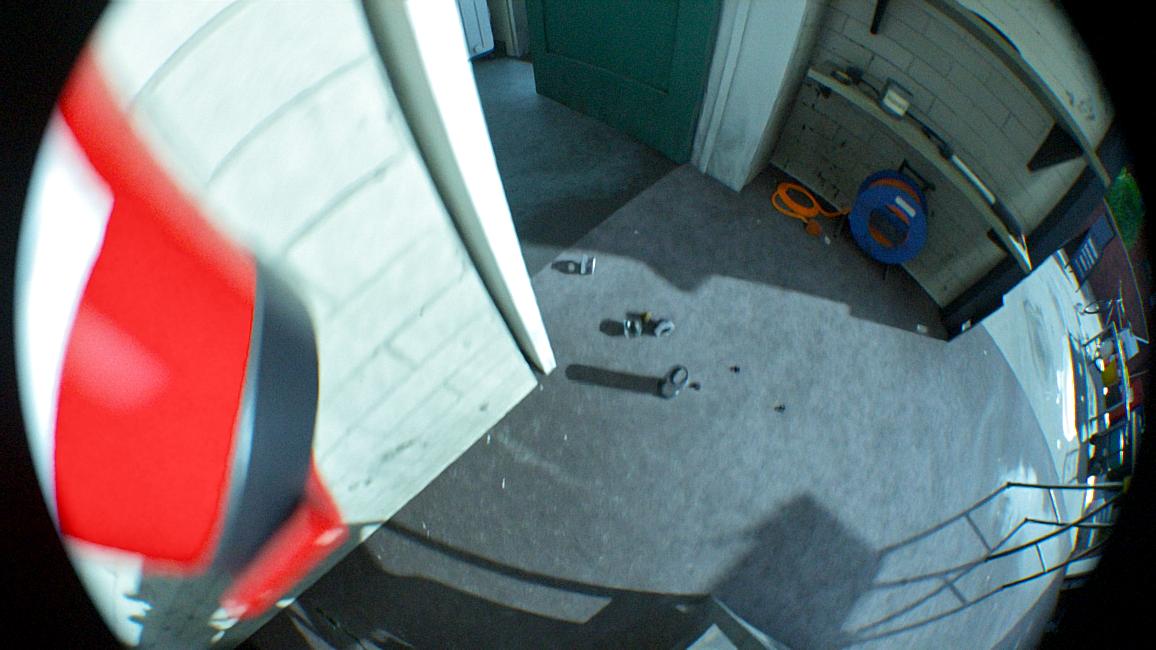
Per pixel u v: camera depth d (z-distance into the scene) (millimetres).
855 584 446
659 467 639
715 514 585
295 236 158
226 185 99
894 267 863
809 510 563
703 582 515
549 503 611
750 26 550
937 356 701
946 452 555
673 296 821
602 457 653
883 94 459
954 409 611
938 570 378
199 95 55
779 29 504
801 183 1037
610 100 1057
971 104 327
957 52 262
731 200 979
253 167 109
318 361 96
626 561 550
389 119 162
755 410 683
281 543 55
